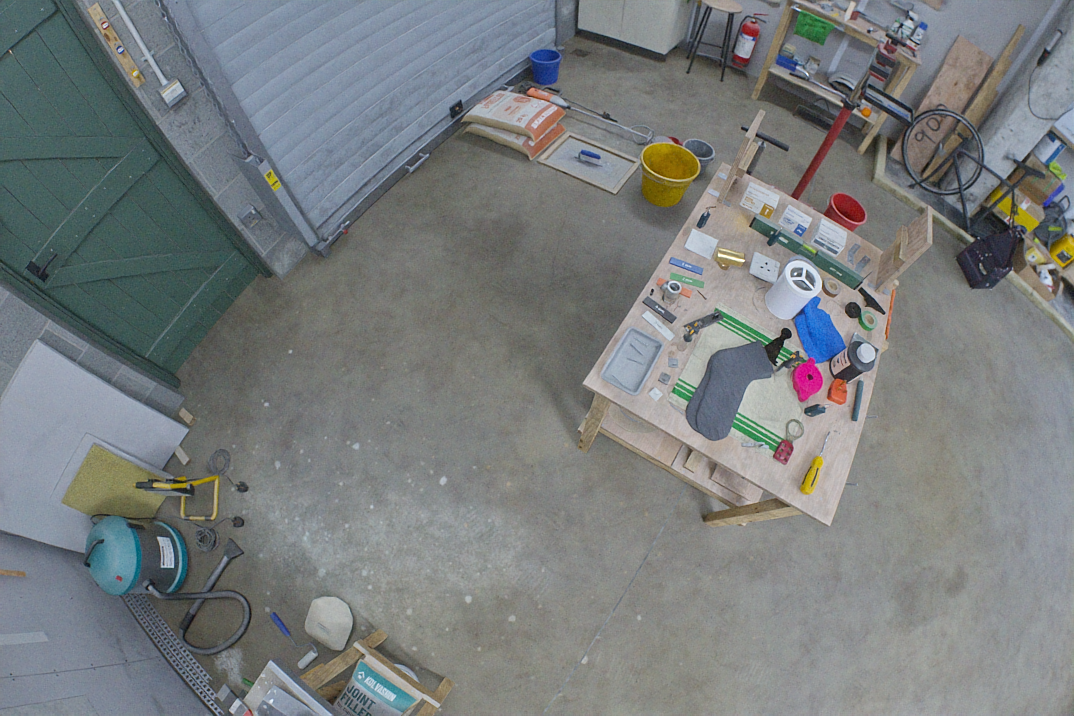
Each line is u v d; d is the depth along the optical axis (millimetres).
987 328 2041
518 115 2349
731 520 1421
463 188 2388
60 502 1191
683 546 1623
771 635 1455
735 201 1307
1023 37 1330
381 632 1468
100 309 1363
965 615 1382
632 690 1393
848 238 1260
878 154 2568
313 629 1424
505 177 2421
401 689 1190
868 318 1129
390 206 2343
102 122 1002
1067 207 1859
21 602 828
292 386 1900
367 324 2031
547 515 1682
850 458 965
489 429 1825
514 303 2071
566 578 1581
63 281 1130
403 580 1569
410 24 1805
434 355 1963
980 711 1140
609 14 2827
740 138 2623
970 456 1716
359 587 1551
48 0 539
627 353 1082
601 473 1749
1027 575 1406
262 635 1439
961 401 1845
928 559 1525
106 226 1234
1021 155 1764
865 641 1403
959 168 2277
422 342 1990
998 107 1800
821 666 1380
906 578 1500
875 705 1269
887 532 1597
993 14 1380
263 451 1770
